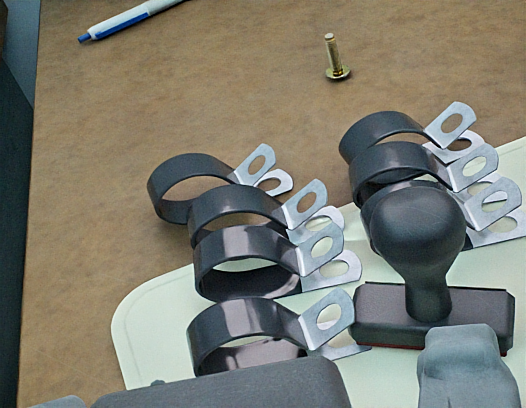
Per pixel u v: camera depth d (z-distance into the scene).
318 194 0.329
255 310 0.274
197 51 0.497
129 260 0.356
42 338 0.330
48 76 0.518
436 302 0.262
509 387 0.156
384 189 0.307
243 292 0.319
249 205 0.320
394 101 0.406
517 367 0.266
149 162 0.414
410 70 0.425
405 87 0.413
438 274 0.247
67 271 0.360
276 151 0.396
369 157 0.325
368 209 0.308
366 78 0.429
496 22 0.443
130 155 0.423
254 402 0.088
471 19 0.452
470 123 0.347
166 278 0.339
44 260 0.370
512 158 0.348
